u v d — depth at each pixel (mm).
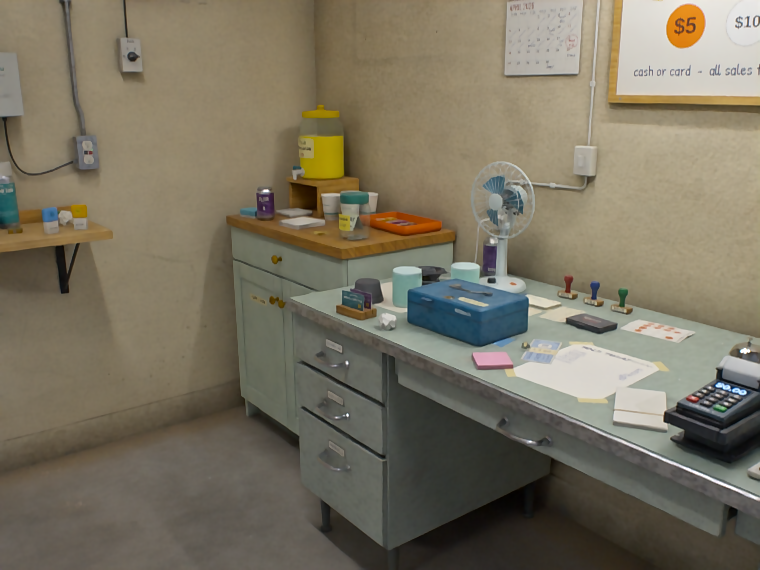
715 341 1698
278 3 2881
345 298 1914
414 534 1967
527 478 2235
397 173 2729
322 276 2366
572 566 2089
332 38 2913
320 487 2122
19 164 2425
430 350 1646
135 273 2755
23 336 2550
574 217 2115
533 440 1403
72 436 2736
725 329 1803
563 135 2097
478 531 2261
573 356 1605
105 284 2693
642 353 1622
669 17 1771
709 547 1938
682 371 1517
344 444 1971
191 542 2205
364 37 2749
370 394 1828
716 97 1705
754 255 1714
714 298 1813
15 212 2361
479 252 2453
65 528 2272
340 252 2238
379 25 2667
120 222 2679
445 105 2463
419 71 2538
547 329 1789
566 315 1892
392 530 1910
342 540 2217
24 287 2518
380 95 2731
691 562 1991
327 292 2123
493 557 2133
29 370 2587
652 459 1176
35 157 2452
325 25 2936
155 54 2627
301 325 2049
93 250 2639
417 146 2613
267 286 2684
